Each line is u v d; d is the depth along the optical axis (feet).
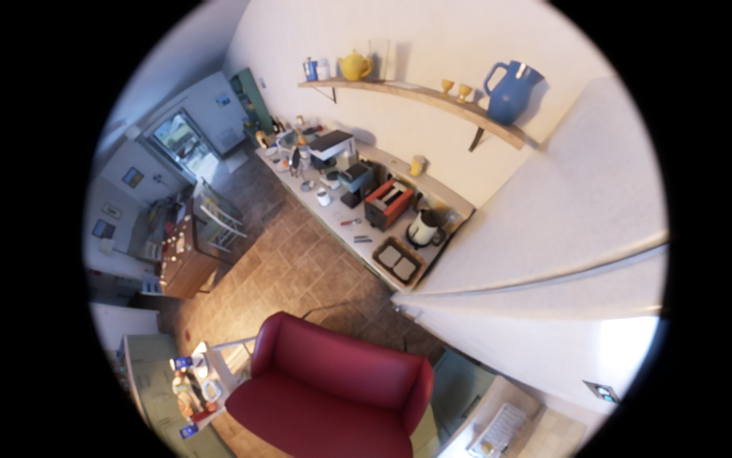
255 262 5.455
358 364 2.678
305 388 2.248
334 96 2.402
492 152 1.451
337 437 1.262
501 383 1.479
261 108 4.785
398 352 2.892
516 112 0.710
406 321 4.656
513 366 0.726
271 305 4.716
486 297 0.627
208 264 3.844
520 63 0.384
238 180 8.079
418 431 1.788
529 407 1.054
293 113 4.003
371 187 3.033
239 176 8.295
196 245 3.505
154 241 4.145
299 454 0.768
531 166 0.897
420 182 2.491
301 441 0.998
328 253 5.735
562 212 0.373
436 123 1.720
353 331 4.493
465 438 1.035
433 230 2.173
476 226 1.678
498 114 0.836
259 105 4.591
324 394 2.269
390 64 1.315
